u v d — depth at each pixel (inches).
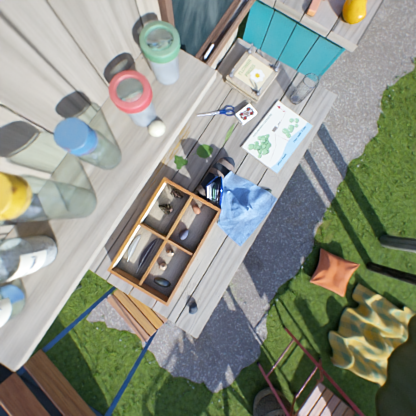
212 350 52.17
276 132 26.55
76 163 12.08
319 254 55.62
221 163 24.30
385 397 37.63
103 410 49.95
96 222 11.74
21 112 8.58
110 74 11.78
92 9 8.83
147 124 12.47
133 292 24.08
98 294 52.88
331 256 53.09
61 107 10.14
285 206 56.82
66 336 51.56
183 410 50.45
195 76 12.91
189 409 50.52
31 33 7.38
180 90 12.77
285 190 57.32
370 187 58.12
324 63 27.87
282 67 27.84
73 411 22.77
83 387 50.39
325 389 35.28
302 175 57.94
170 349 51.91
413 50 63.38
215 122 26.69
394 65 62.62
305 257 55.43
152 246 24.25
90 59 10.10
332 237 56.24
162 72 12.87
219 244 24.97
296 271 54.95
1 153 8.78
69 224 11.68
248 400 51.12
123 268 24.04
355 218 57.01
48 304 11.18
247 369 51.89
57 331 51.63
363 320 52.28
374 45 63.19
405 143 59.90
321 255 53.78
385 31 63.84
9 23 6.70
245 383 51.53
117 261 23.30
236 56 27.82
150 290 22.99
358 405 51.71
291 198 57.12
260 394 49.96
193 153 26.15
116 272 22.66
